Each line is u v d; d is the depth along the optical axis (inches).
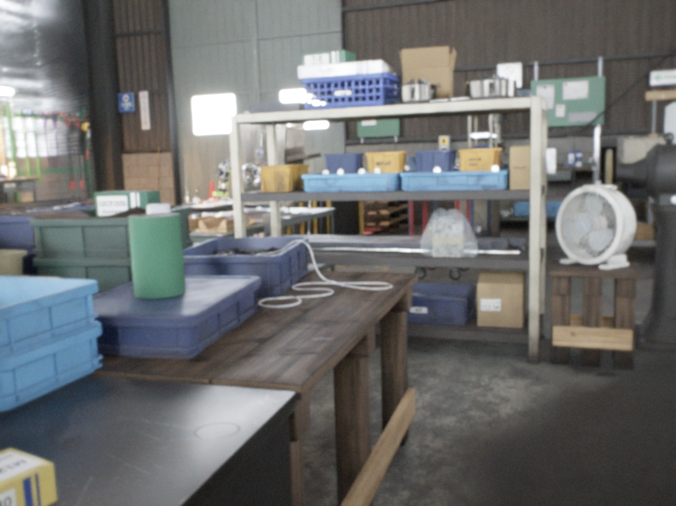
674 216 133.89
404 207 377.61
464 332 134.96
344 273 97.01
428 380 123.16
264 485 44.62
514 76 361.83
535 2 356.44
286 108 145.39
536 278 128.43
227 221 157.23
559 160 359.84
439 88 140.81
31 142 399.52
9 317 45.94
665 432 97.61
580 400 111.03
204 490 35.66
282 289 82.11
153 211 71.55
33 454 39.65
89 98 444.51
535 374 124.55
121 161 454.59
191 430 42.42
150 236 63.13
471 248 138.63
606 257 124.10
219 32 426.73
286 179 146.60
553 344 128.47
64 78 423.65
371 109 134.81
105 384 51.77
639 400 110.20
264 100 422.92
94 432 42.60
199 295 65.33
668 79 336.31
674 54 334.41
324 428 102.99
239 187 147.62
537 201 126.28
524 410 107.54
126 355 58.83
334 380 73.59
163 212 71.78
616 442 94.84
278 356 57.60
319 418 106.98
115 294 67.17
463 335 135.12
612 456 90.59
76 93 433.88
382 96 136.04
